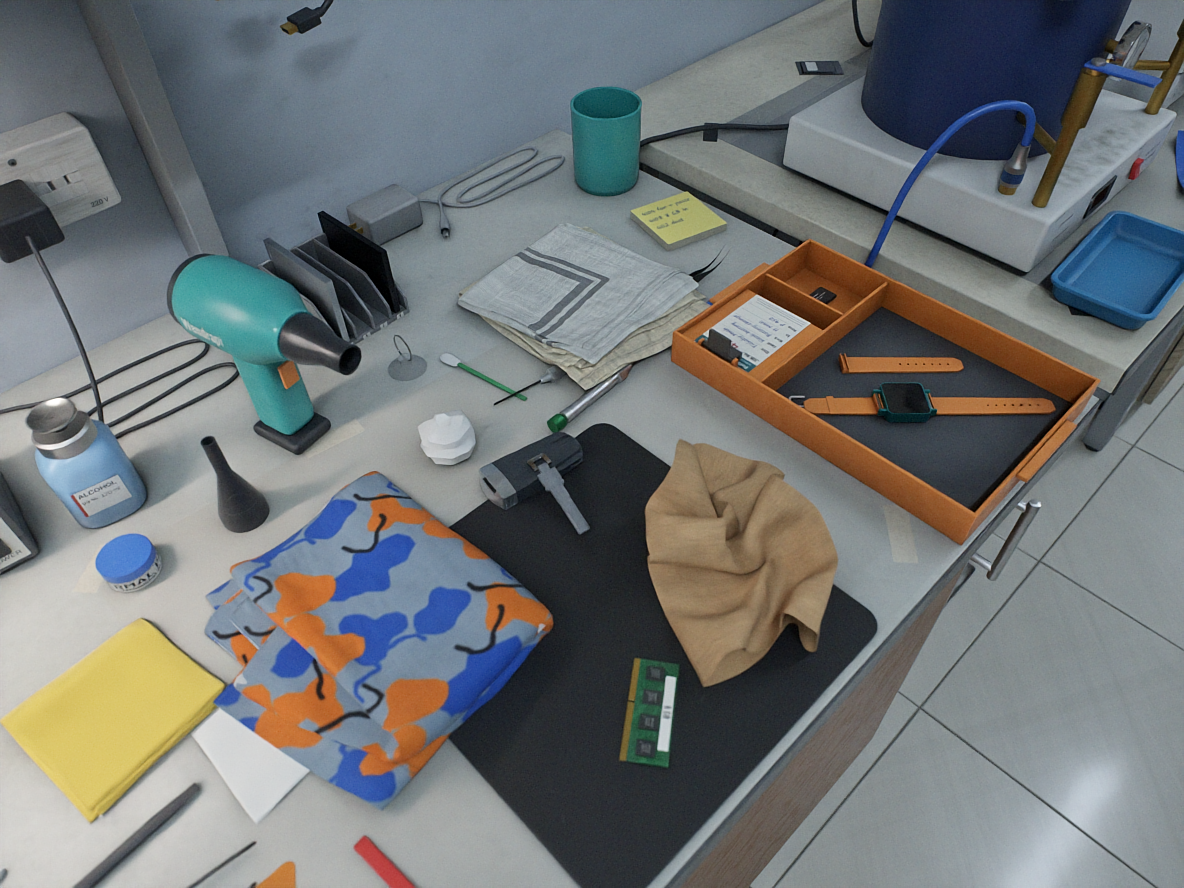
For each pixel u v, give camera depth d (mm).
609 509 655
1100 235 867
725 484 651
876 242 866
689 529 582
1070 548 1564
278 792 515
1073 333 787
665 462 690
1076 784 1276
